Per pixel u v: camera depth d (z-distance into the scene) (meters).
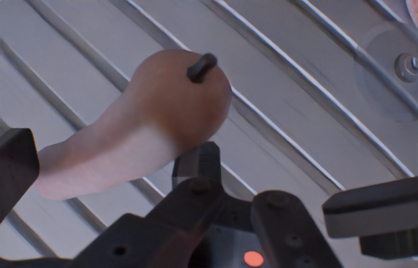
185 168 0.093
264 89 0.230
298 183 0.226
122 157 0.091
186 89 0.070
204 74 0.071
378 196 0.063
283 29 0.232
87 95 0.230
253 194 0.238
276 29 0.232
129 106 0.076
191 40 0.232
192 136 0.075
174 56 0.073
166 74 0.070
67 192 0.129
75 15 0.234
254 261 0.077
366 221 0.061
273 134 0.240
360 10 0.233
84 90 0.230
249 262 0.077
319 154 0.227
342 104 0.229
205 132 0.076
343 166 0.227
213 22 0.233
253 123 0.241
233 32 0.232
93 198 0.226
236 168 0.227
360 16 0.233
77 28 0.233
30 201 0.226
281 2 0.234
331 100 0.233
